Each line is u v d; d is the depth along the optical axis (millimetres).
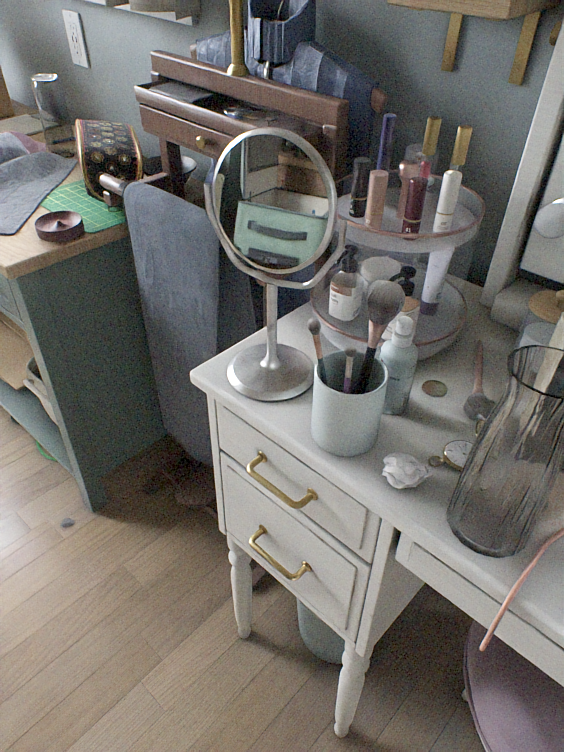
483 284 965
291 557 853
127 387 1387
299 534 801
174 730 1122
